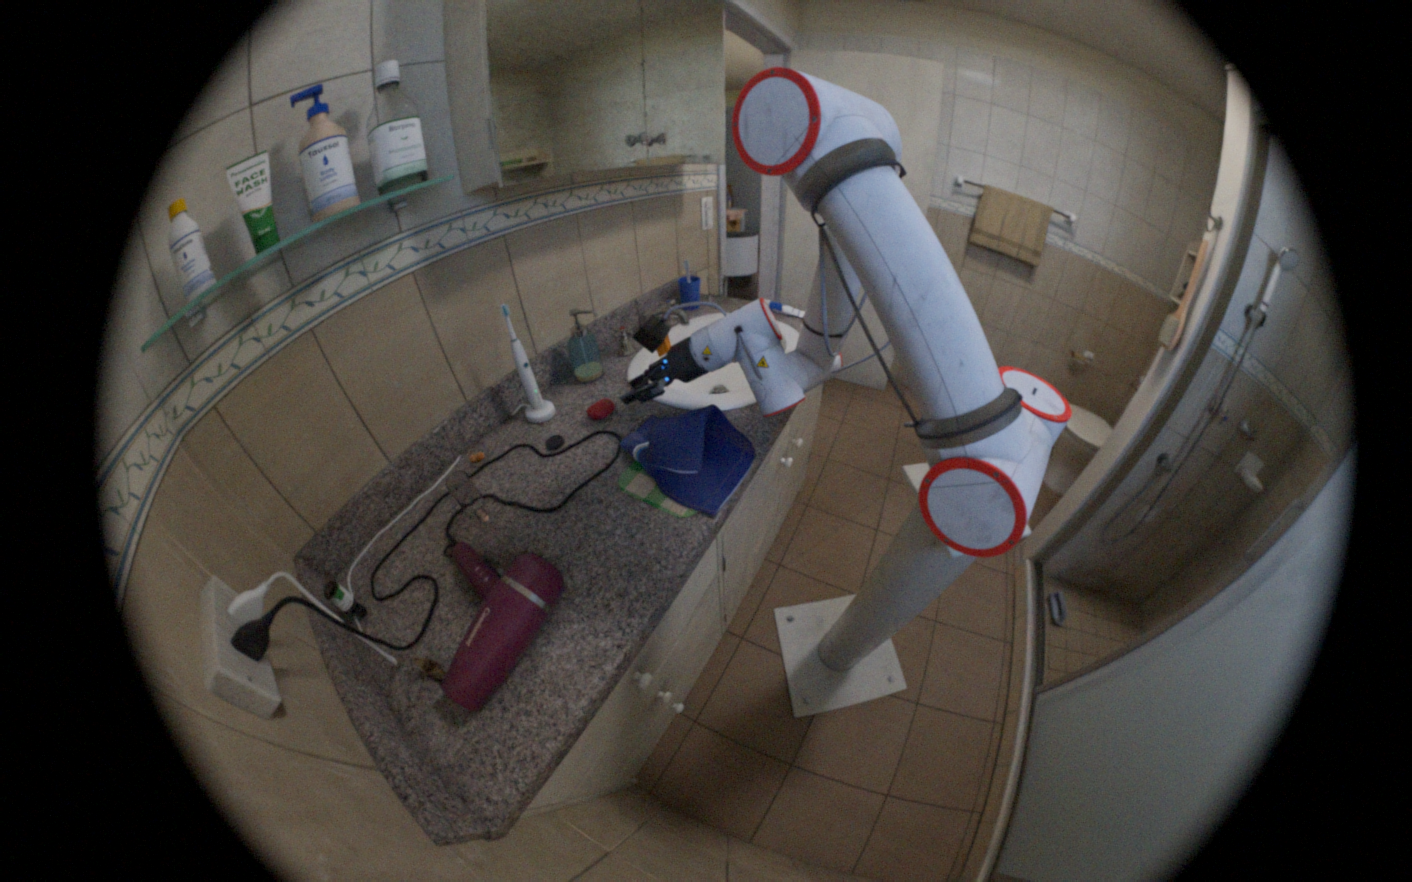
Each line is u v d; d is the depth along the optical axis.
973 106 1.043
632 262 0.926
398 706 0.262
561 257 0.709
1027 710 0.708
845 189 0.262
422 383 0.514
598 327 0.879
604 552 0.475
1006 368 0.382
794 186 0.294
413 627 0.351
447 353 0.545
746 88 0.250
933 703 0.886
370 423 0.434
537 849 0.210
